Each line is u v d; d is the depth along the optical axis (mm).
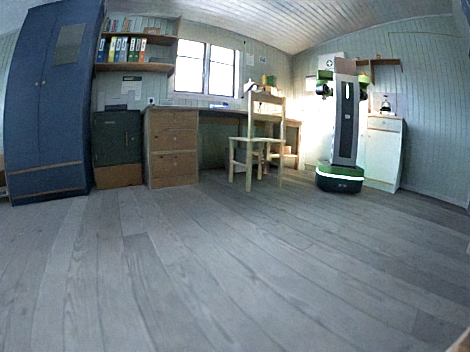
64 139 1146
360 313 419
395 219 1057
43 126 990
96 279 528
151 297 512
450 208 1130
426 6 653
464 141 1028
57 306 340
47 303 328
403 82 1624
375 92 2031
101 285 507
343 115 1498
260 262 737
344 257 730
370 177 1908
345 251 774
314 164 2586
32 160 980
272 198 1514
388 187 1748
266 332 412
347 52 2201
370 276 578
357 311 431
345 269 649
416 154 1707
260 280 632
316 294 541
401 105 1748
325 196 1581
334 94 1515
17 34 581
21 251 491
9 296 236
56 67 905
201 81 2378
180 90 2251
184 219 1102
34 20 508
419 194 1648
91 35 992
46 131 1020
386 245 769
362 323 379
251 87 2595
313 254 776
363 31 1834
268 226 1051
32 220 794
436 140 1410
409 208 1237
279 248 836
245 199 1478
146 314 440
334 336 363
